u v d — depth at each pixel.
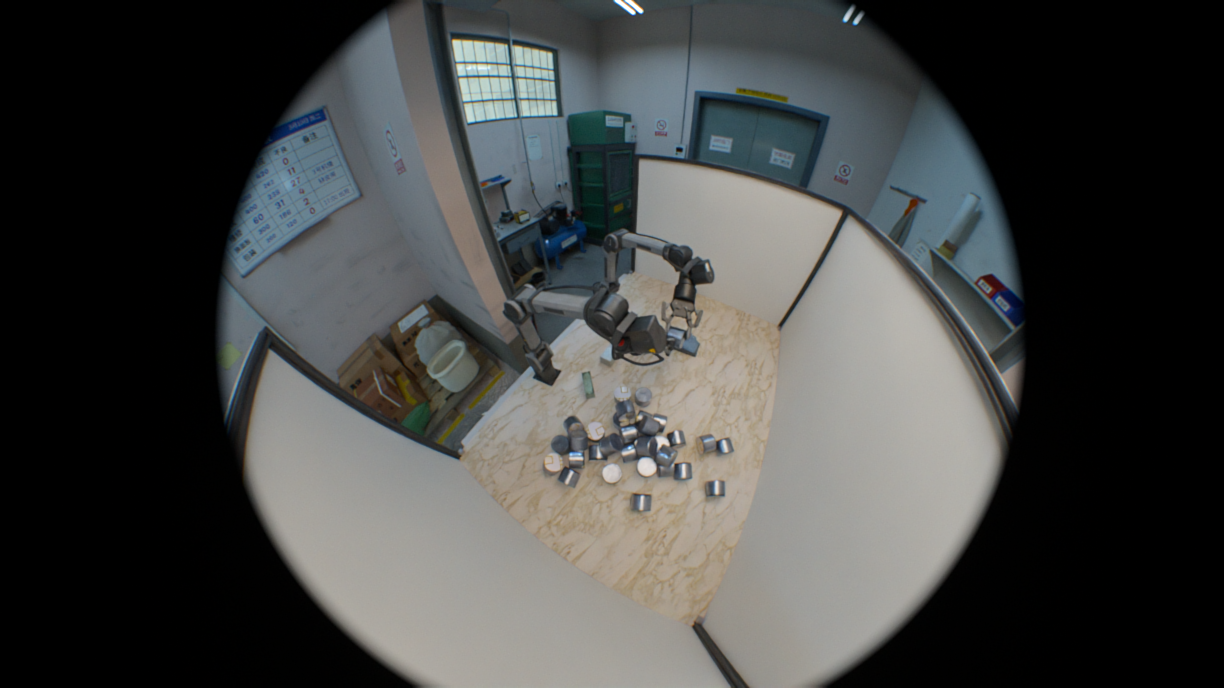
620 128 2.247
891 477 0.170
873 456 0.224
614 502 0.573
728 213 0.847
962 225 0.418
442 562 0.176
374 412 0.332
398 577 0.103
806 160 1.785
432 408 1.410
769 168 2.114
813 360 0.591
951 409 0.114
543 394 0.818
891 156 1.059
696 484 0.601
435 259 1.161
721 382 0.848
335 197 0.714
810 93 1.174
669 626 0.293
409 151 0.536
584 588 0.343
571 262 3.016
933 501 0.089
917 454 0.144
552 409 0.778
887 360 0.272
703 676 0.131
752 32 0.973
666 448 0.588
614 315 0.409
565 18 1.143
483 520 0.381
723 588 0.365
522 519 0.522
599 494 0.588
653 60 1.647
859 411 0.307
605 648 0.167
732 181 0.743
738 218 0.837
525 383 0.848
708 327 1.052
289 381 0.142
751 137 1.963
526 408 0.776
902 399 0.209
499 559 0.279
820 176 1.732
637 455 0.626
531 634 0.142
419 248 1.236
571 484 0.565
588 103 2.222
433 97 0.421
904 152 0.885
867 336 0.355
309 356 0.840
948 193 0.510
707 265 0.625
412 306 1.631
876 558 0.117
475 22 0.678
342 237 0.877
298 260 0.631
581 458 0.611
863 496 0.203
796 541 0.281
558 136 2.174
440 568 0.163
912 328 0.223
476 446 0.664
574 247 3.336
